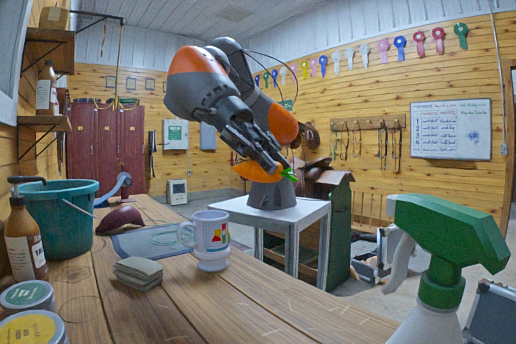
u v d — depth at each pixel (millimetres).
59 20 674
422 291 143
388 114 3101
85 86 3820
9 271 386
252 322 361
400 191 3020
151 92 4678
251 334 331
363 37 3259
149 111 4684
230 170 6026
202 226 517
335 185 1770
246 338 322
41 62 873
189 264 563
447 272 131
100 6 3353
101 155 3715
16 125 609
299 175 1991
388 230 1823
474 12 2078
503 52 1922
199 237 523
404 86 2896
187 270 532
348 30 3438
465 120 2346
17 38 534
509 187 1987
